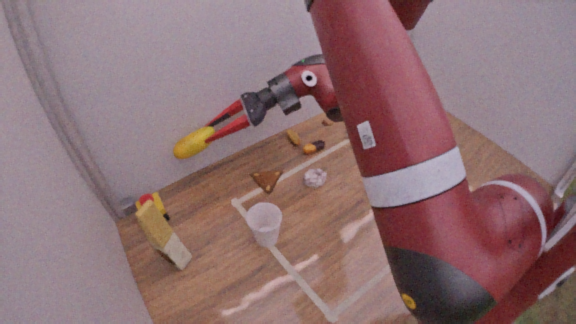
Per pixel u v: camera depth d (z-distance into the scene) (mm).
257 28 697
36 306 172
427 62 1081
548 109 722
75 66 465
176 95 670
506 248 236
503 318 347
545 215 262
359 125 258
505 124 897
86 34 445
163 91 640
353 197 789
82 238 395
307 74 689
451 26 910
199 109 738
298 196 792
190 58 635
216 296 585
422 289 242
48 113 444
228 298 583
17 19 309
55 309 203
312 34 820
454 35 919
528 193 277
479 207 262
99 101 545
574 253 228
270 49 764
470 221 232
